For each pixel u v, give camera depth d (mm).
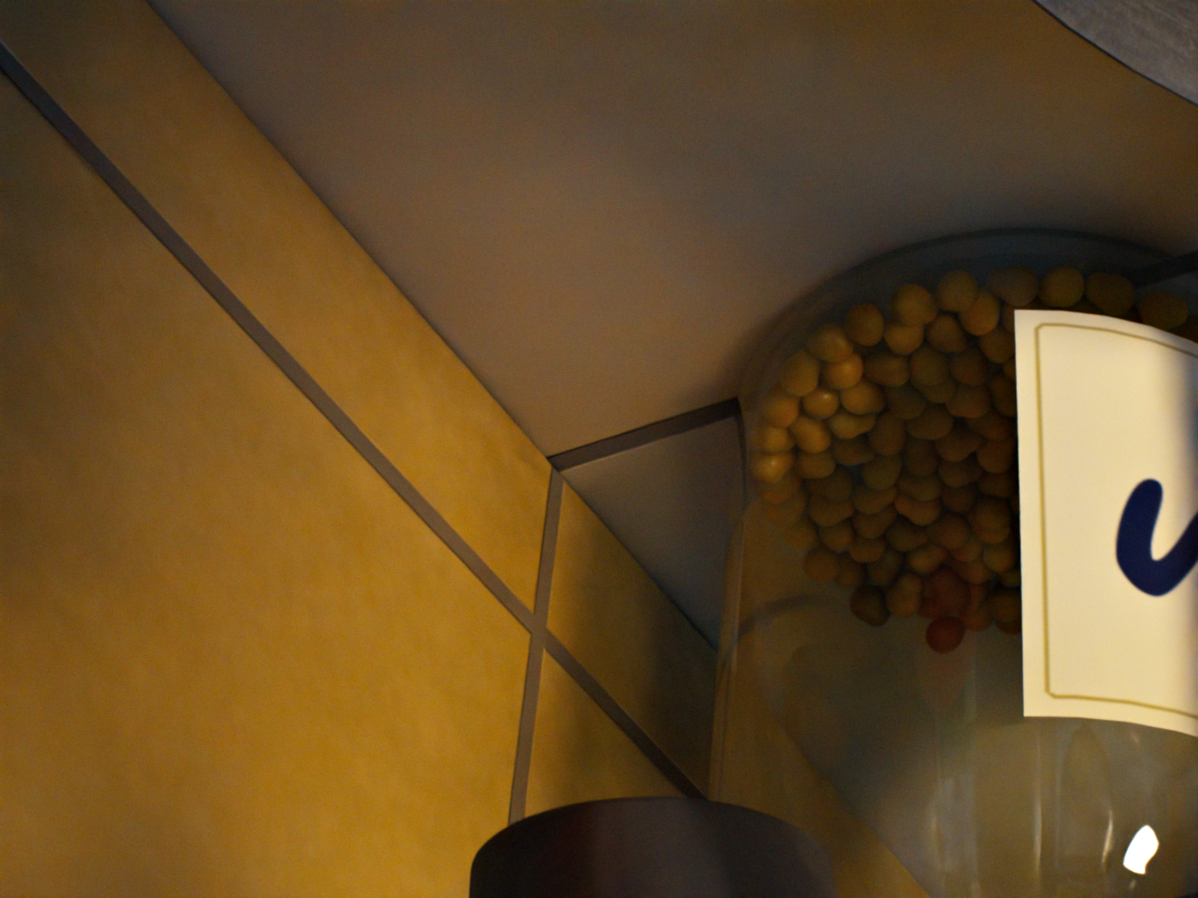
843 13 312
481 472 360
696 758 393
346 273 343
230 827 287
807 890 65
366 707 318
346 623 320
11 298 279
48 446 278
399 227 347
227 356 313
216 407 308
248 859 288
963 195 333
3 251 280
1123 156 325
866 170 331
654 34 317
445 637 339
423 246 349
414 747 325
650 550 394
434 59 324
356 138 335
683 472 380
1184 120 319
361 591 325
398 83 327
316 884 298
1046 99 319
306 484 320
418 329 355
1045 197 332
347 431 332
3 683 261
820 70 319
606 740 370
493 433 366
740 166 333
